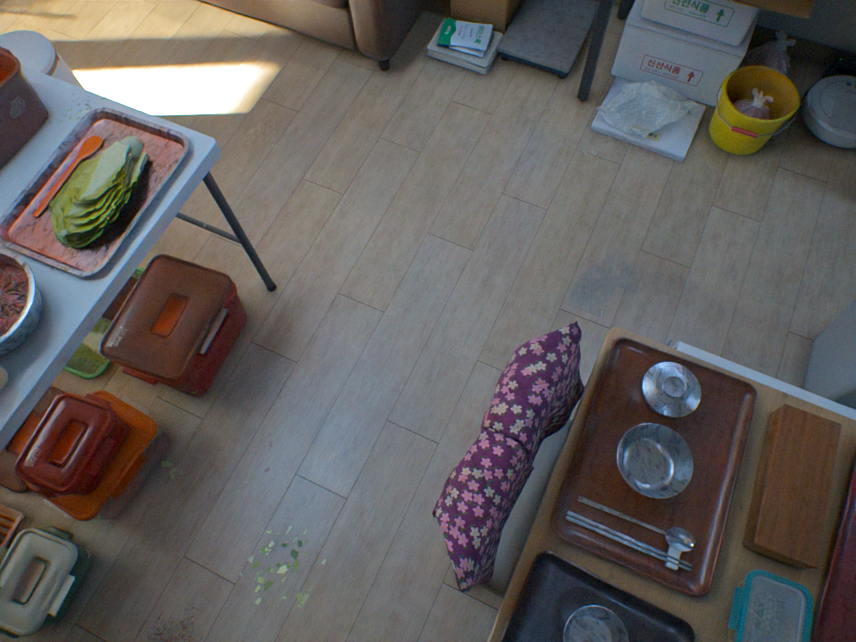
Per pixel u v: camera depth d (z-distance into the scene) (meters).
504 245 2.219
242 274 2.199
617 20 2.657
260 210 2.307
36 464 1.626
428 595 1.761
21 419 1.264
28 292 1.287
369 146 2.415
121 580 1.798
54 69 2.088
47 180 1.462
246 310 2.141
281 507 1.870
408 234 2.248
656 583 1.091
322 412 1.987
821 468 1.107
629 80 2.479
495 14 2.548
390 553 1.809
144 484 1.908
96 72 2.612
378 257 2.213
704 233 2.219
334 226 2.270
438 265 2.193
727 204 2.266
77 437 1.665
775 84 2.274
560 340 1.110
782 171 2.319
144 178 1.460
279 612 1.753
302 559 1.809
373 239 2.244
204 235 2.269
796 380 1.989
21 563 1.694
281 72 2.584
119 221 1.413
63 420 1.673
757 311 2.091
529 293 2.140
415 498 1.871
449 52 2.530
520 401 1.064
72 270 1.342
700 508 1.133
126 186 1.413
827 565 1.095
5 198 1.452
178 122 2.489
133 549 1.832
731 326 2.071
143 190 1.446
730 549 1.110
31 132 1.514
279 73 2.582
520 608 1.069
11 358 1.286
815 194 2.274
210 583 1.789
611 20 2.658
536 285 2.151
